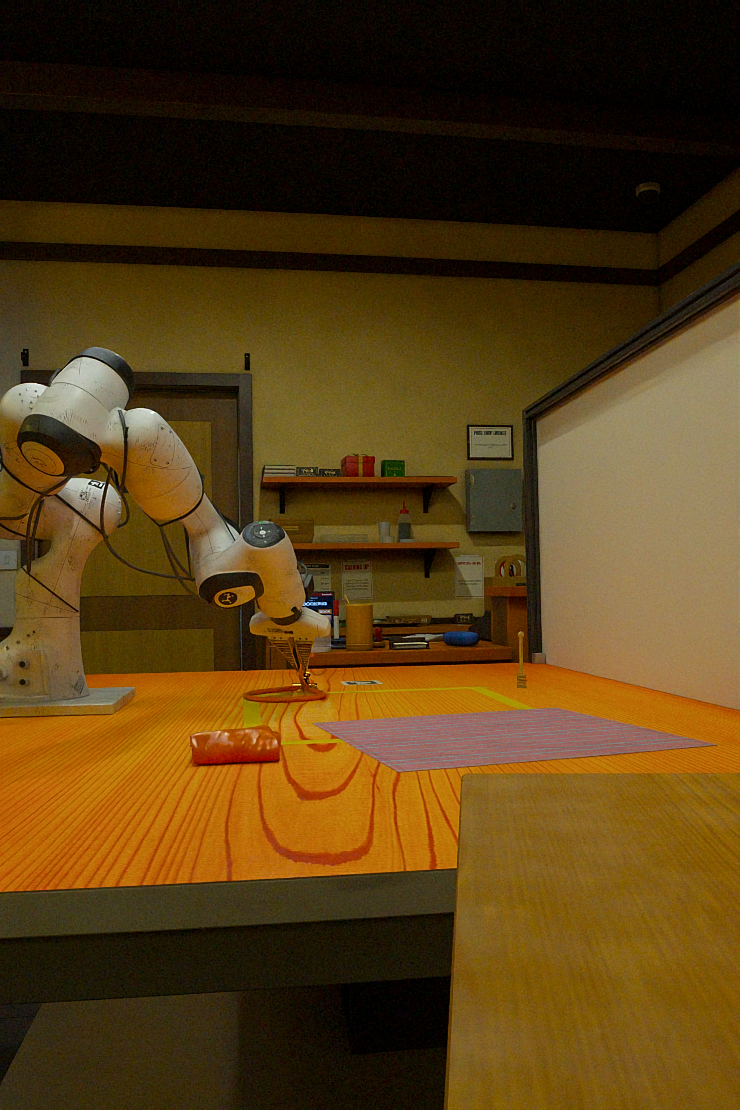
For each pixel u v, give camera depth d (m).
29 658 1.533
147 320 4.186
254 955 0.622
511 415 4.468
